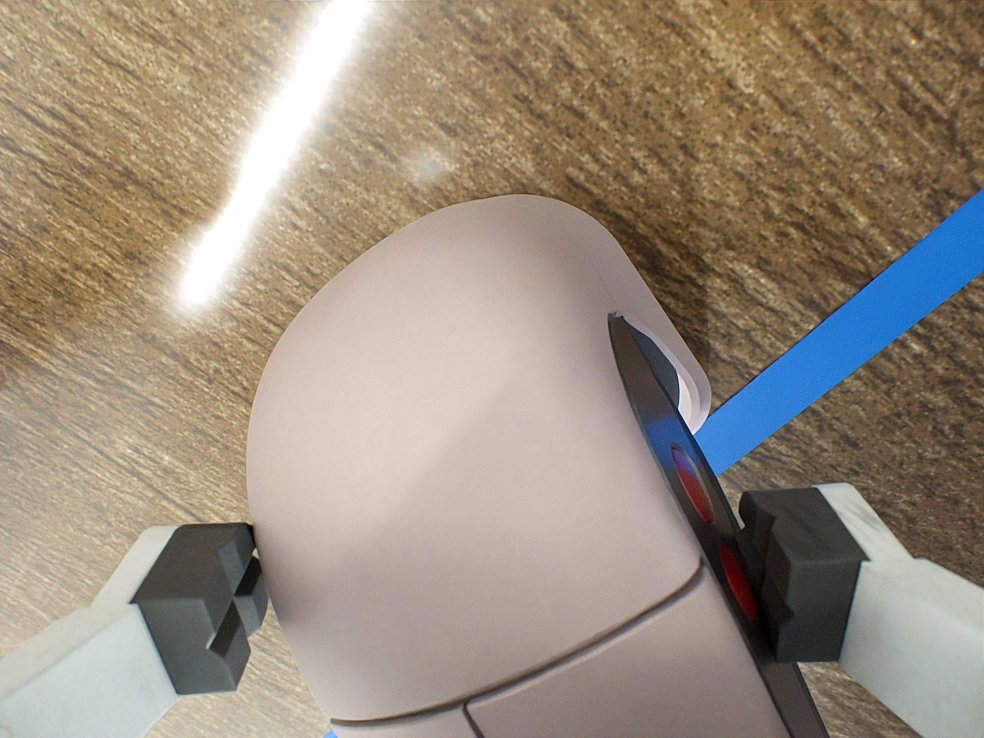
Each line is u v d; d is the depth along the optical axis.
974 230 0.119
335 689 0.089
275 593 0.095
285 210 0.137
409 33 0.118
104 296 0.155
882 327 0.130
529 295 0.084
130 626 0.081
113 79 0.130
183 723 0.238
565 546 0.074
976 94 0.109
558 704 0.075
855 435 0.142
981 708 0.070
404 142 0.127
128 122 0.133
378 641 0.082
